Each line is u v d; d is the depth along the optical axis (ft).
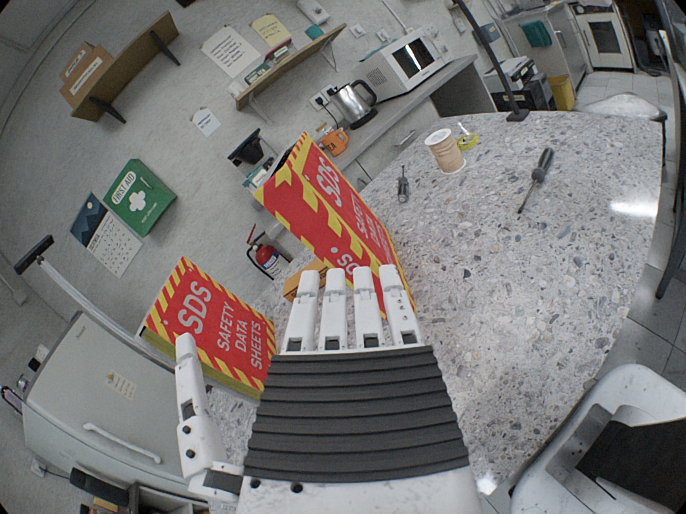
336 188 1.307
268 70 3.185
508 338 0.916
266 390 0.297
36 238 2.617
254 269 4.845
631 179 0.756
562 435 1.158
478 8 4.310
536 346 0.805
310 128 4.301
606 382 1.121
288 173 0.856
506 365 0.850
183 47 2.849
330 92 4.058
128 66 2.304
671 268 1.190
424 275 1.487
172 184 3.712
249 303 5.044
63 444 1.156
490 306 1.073
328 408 0.265
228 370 1.349
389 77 3.434
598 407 1.104
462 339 1.069
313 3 3.170
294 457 0.212
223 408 1.869
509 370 0.828
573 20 3.372
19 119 1.571
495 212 1.399
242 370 1.453
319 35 3.184
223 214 4.263
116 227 3.468
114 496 1.307
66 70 1.581
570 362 0.661
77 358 1.924
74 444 1.231
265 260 4.353
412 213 1.975
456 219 1.601
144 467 1.685
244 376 1.426
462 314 1.153
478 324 1.060
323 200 0.996
